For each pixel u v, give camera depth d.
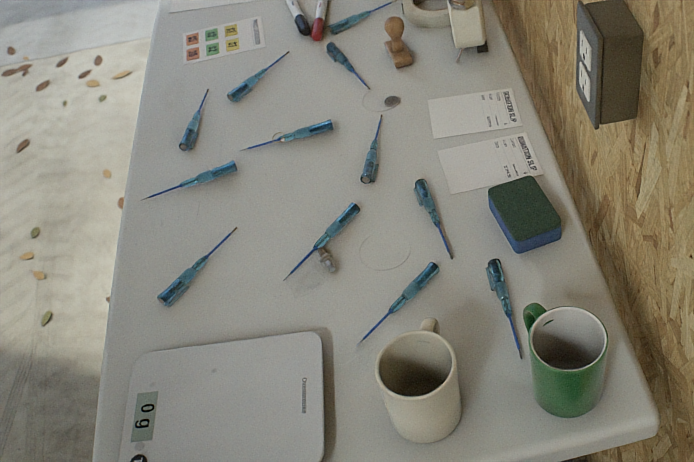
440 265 1.000
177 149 1.162
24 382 1.691
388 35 1.365
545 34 1.220
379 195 1.089
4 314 1.829
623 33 0.776
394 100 1.233
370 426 0.839
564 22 1.089
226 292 0.970
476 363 0.896
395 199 1.084
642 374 0.887
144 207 1.076
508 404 0.858
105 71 2.547
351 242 1.029
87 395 1.673
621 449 1.230
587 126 1.071
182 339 0.918
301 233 1.040
